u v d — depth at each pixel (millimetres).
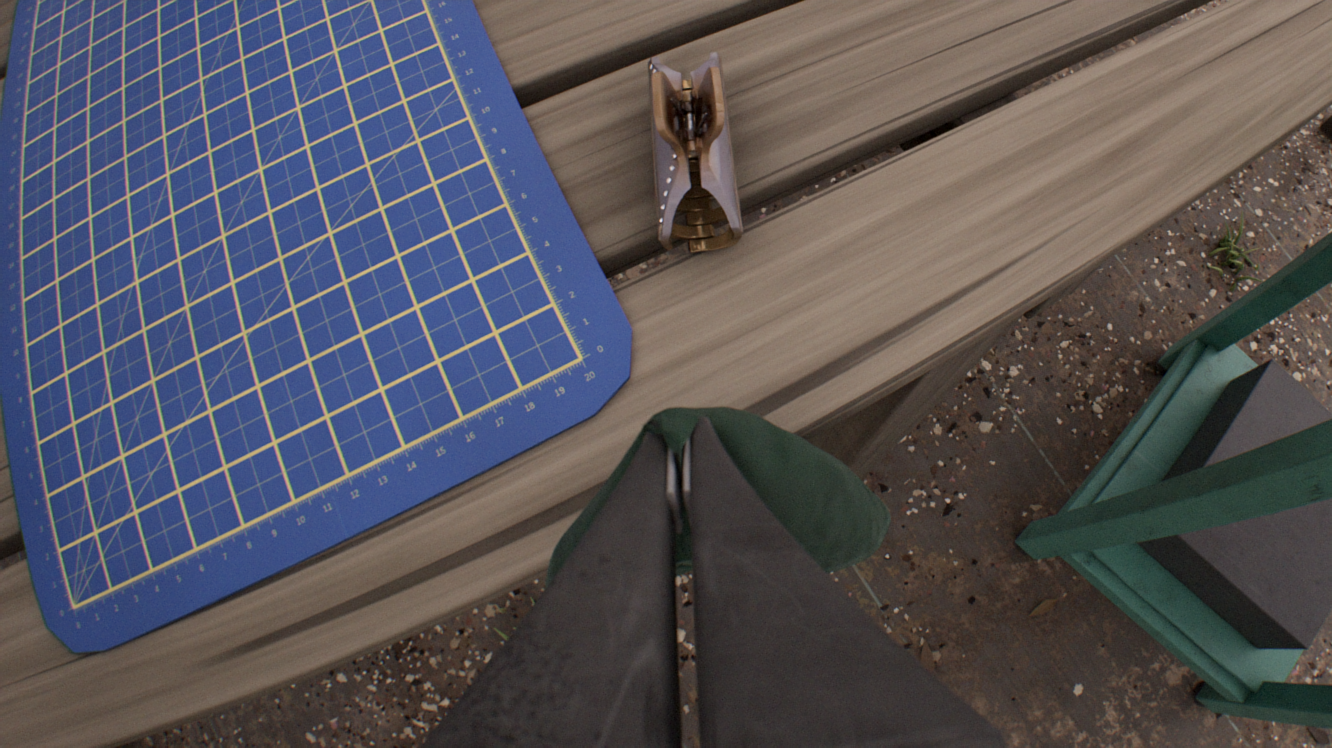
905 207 330
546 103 334
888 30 381
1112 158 358
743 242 312
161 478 218
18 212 255
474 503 243
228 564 209
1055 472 1011
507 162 313
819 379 286
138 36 319
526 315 280
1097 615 909
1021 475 1004
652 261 1101
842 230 320
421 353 265
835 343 294
